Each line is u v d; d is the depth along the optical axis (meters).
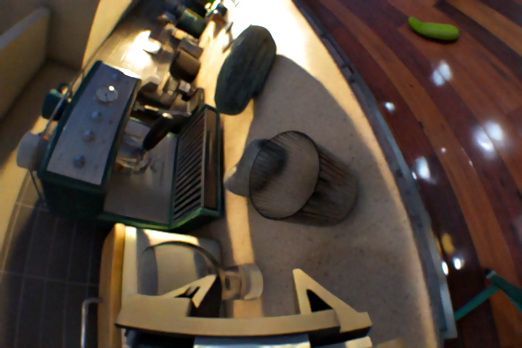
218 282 0.119
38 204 0.371
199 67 0.808
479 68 0.677
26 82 0.410
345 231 0.213
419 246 0.167
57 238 0.379
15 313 0.243
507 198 0.529
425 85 0.904
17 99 0.392
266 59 0.390
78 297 0.358
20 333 0.232
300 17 0.386
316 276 0.222
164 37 0.980
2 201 0.308
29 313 0.264
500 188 0.559
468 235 0.622
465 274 0.585
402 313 0.143
